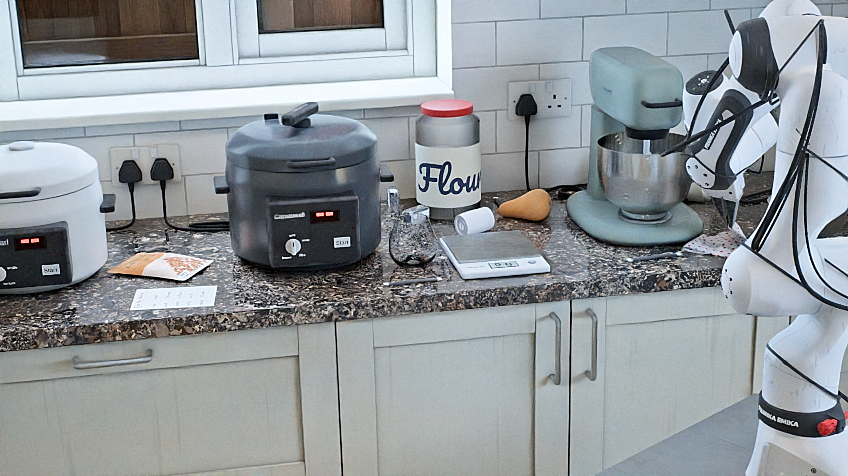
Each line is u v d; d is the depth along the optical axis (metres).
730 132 2.153
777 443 1.968
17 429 2.366
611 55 2.710
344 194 2.454
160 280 2.499
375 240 2.573
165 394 2.400
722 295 2.552
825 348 1.919
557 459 2.592
